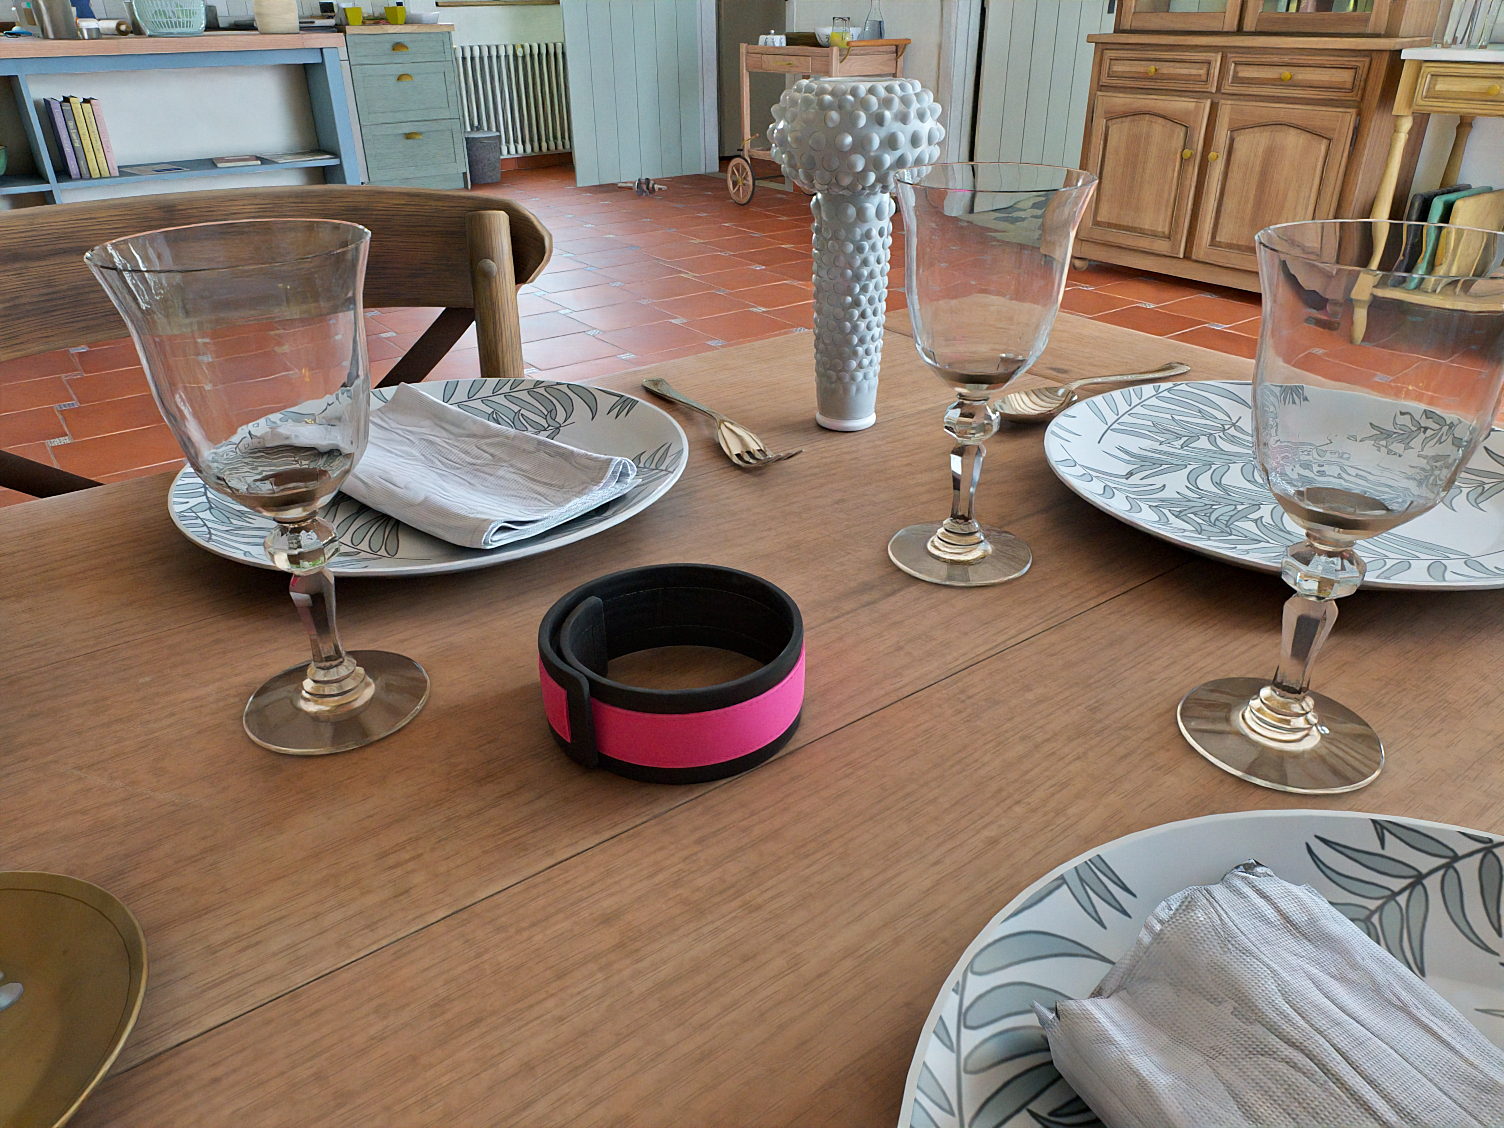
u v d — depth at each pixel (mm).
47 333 749
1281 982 254
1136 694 417
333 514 556
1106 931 291
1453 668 430
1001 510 568
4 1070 273
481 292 825
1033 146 5540
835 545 534
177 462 2696
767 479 608
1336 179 3504
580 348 3541
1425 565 492
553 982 298
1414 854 310
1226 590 489
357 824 356
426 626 469
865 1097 266
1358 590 487
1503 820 351
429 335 888
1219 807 359
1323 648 445
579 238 5187
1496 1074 241
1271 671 430
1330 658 438
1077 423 625
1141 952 265
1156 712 407
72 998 290
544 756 387
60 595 498
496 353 834
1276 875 309
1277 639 451
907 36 5319
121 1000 280
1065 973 280
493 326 829
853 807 361
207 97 4105
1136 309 3891
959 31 5077
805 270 4517
